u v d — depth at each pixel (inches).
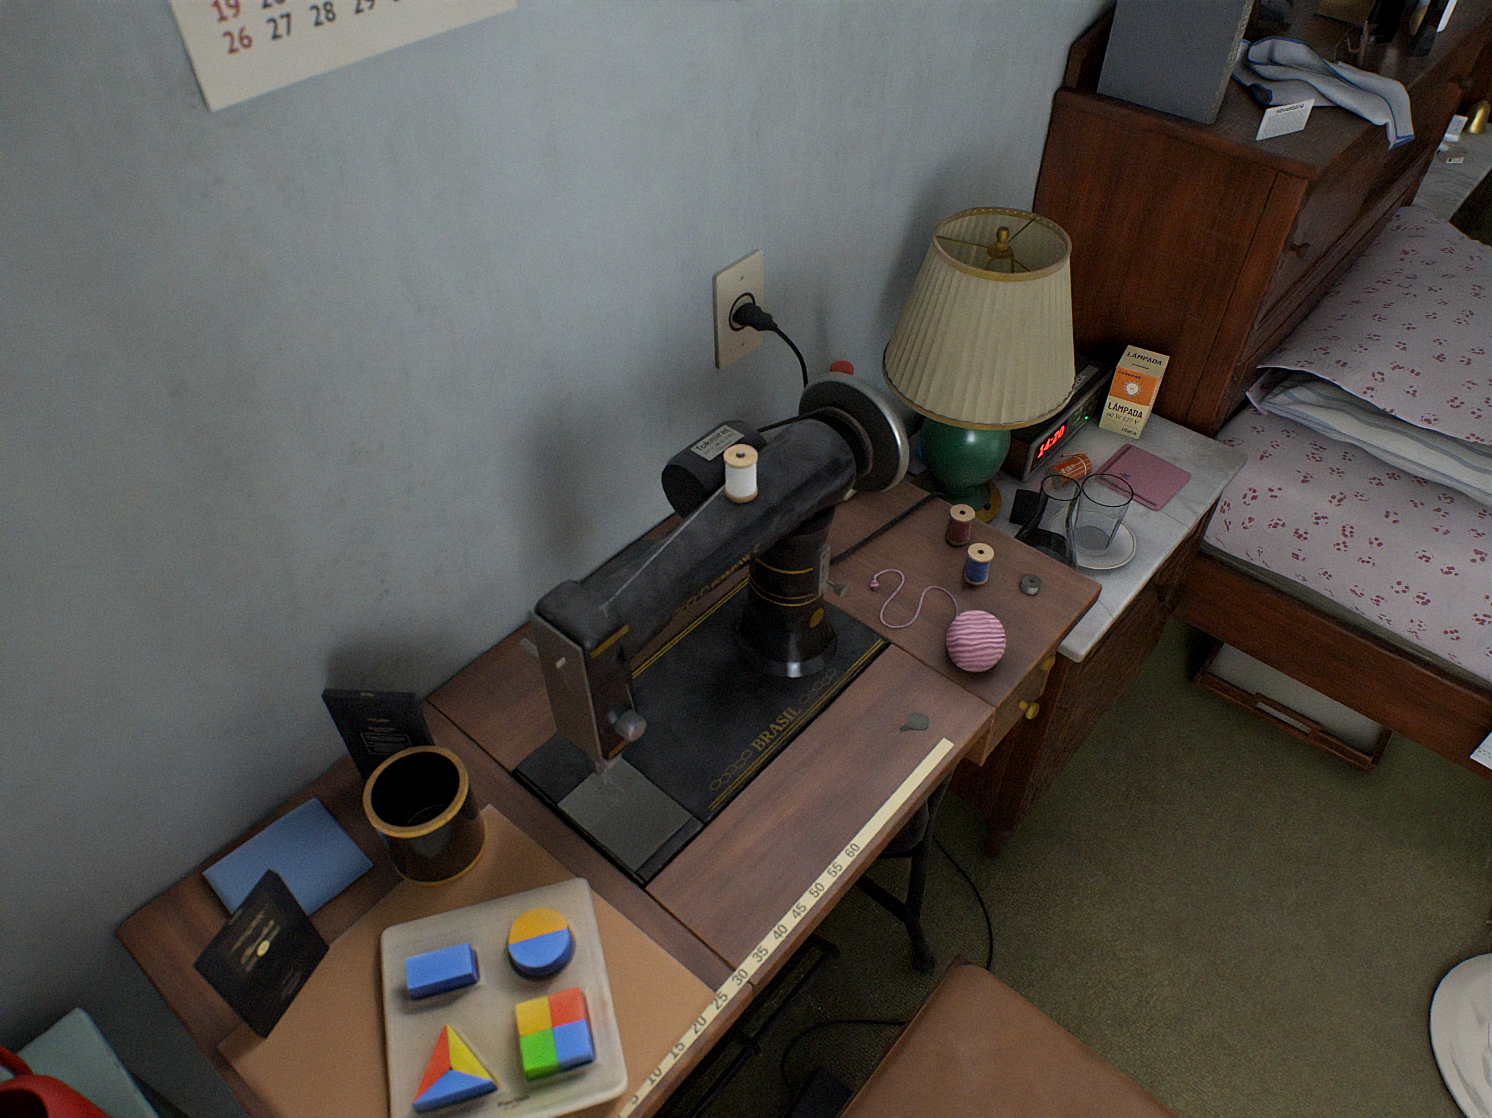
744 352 46.74
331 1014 32.79
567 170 34.36
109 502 27.83
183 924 34.91
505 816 37.71
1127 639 63.48
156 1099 36.83
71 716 30.02
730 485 34.34
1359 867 68.50
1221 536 67.26
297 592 34.18
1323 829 70.46
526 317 36.10
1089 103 56.97
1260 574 68.35
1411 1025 61.45
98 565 28.44
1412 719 64.97
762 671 42.10
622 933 34.59
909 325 49.35
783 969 58.21
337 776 38.92
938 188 53.63
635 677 41.92
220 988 29.48
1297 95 55.74
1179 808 71.63
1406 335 65.85
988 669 42.33
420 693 41.39
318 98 26.92
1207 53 52.73
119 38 22.93
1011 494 59.05
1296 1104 58.47
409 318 32.38
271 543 32.46
